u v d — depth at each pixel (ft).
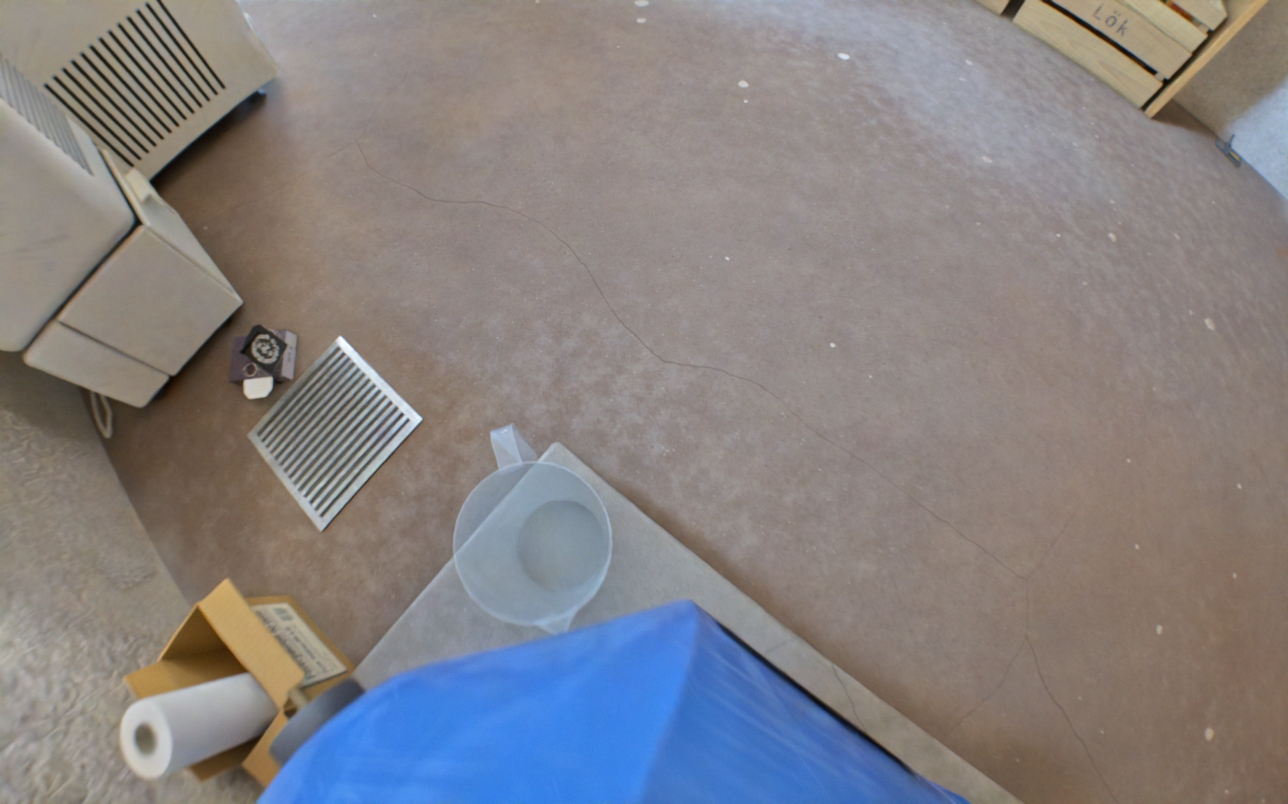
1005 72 2.888
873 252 2.245
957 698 1.573
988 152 2.549
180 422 1.911
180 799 0.952
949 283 2.197
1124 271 2.283
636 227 2.266
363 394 1.959
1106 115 2.819
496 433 1.920
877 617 1.688
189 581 1.672
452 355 2.033
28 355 1.237
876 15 3.039
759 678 0.574
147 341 1.671
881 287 2.176
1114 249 2.337
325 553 1.742
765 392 1.990
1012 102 2.758
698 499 1.841
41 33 1.338
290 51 2.885
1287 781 1.279
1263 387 2.046
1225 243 2.442
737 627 1.416
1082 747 1.469
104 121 1.850
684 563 1.482
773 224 2.286
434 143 2.472
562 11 2.936
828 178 2.405
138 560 1.566
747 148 2.464
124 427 1.896
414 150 2.457
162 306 1.654
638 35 2.826
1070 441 1.925
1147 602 1.661
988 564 1.746
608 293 2.140
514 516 1.524
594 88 2.624
